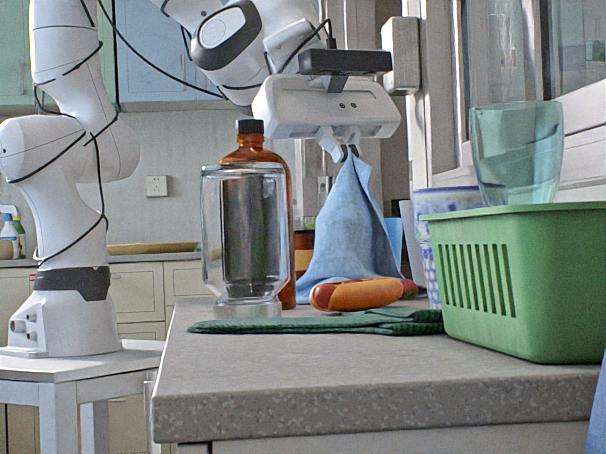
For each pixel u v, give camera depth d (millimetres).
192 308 1286
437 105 1590
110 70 4053
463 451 565
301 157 2652
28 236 4308
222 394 550
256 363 672
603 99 944
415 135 1687
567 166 1024
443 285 772
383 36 1679
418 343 756
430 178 1598
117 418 3898
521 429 569
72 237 1732
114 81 4054
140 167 4356
